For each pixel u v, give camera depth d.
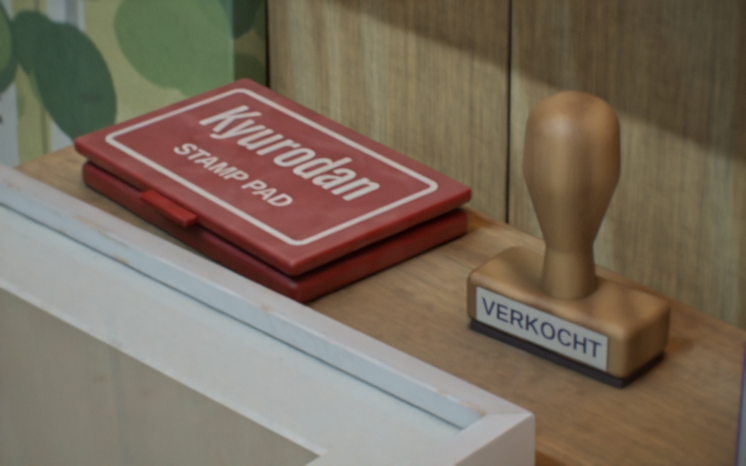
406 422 0.555
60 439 0.556
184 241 0.666
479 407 0.543
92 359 0.589
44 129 0.990
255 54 0.880
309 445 0.549
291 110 0.712
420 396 0.556
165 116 0.709
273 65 0.888
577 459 0.562
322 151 0.685
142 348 0.590
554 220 0.584
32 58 0.979
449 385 0.553
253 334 0.595
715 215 0.736
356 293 0.640
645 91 0.740
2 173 0.663
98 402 0.570
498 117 0.799
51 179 0.709
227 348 0.589
